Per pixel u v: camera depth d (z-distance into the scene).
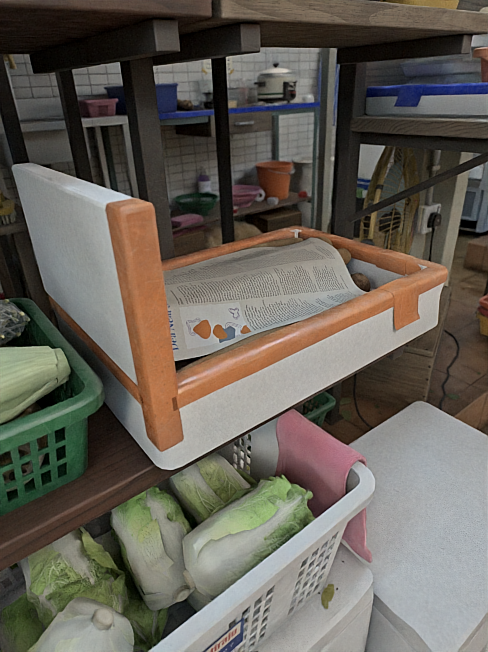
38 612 0.429
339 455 0.467
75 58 0.538
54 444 0.359
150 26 0.390
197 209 2.624
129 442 0.432
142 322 0.316
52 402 0.470
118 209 0.280
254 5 0.422
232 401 0.406
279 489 0.430
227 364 0.391
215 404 0.393
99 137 2.406
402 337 0.557
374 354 0.529
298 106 2.673
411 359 1.161
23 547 0.349
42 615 0.405
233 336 0.488
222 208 1.377
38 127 1.888
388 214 1.226
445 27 0.595
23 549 0.349
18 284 1.720
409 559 0.618
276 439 0.552
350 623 0.522
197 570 0.390
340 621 0.497
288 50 2.983
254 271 0.553
